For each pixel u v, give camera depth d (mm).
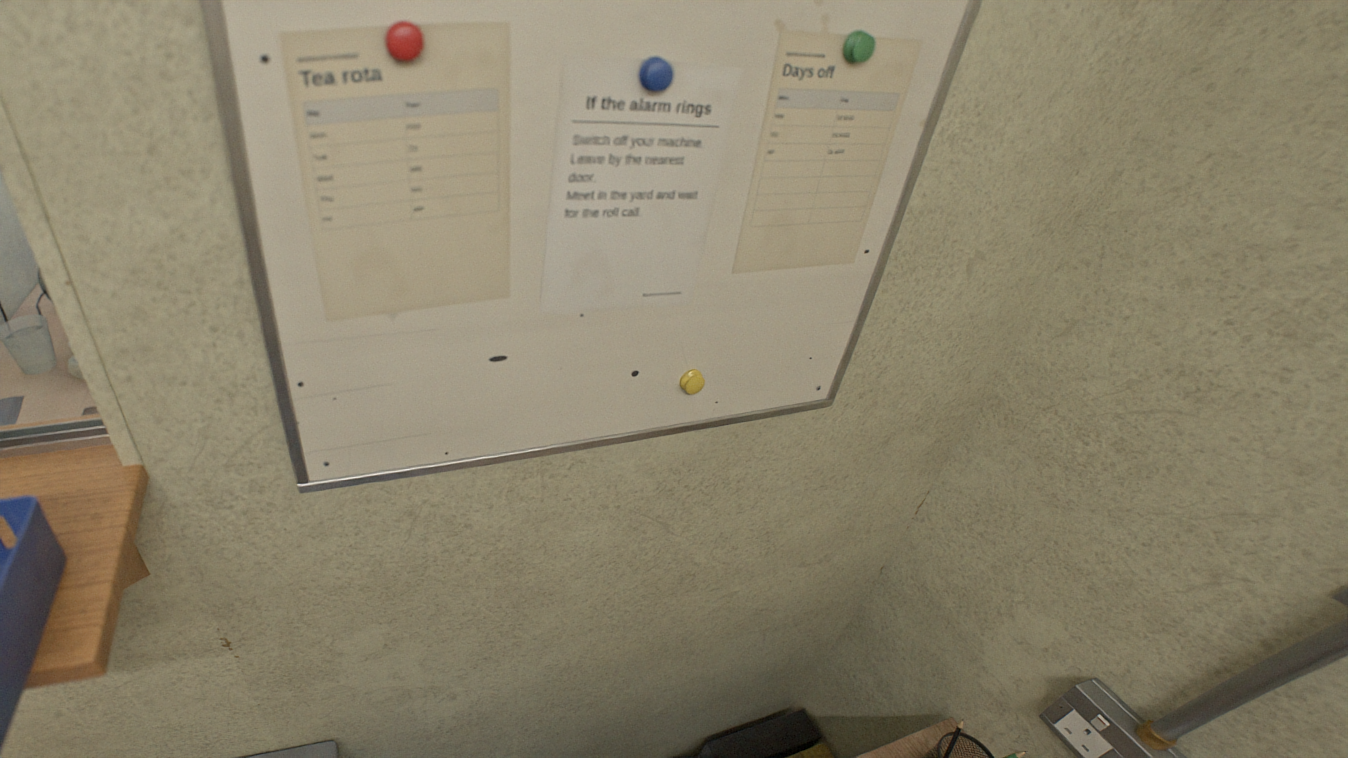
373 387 539
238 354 500
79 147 379
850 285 627
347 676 808
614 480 718
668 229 527
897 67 493
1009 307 751
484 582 763
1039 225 677
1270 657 575
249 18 356
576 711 1061
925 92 515
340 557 669
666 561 850
